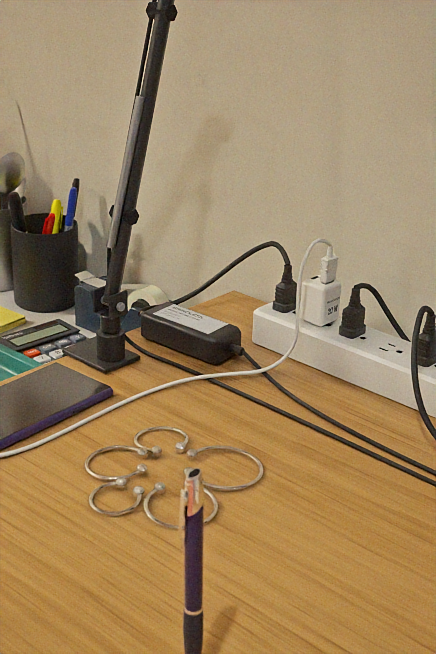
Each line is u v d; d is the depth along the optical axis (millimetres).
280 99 1020
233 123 1070
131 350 972
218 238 1132
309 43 977
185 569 550
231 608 646
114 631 623
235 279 1132
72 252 1230
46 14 1219
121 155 1200
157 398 889
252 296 1121
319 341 935
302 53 986
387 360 893
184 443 809
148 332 984
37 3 1225
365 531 724
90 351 956
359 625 635
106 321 925
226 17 1036
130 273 1249
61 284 1231
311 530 723
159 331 974
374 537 718
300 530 723
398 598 660
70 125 1247
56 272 1222
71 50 1208
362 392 911
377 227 984
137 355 952
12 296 1282
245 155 1071
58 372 906
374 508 750
